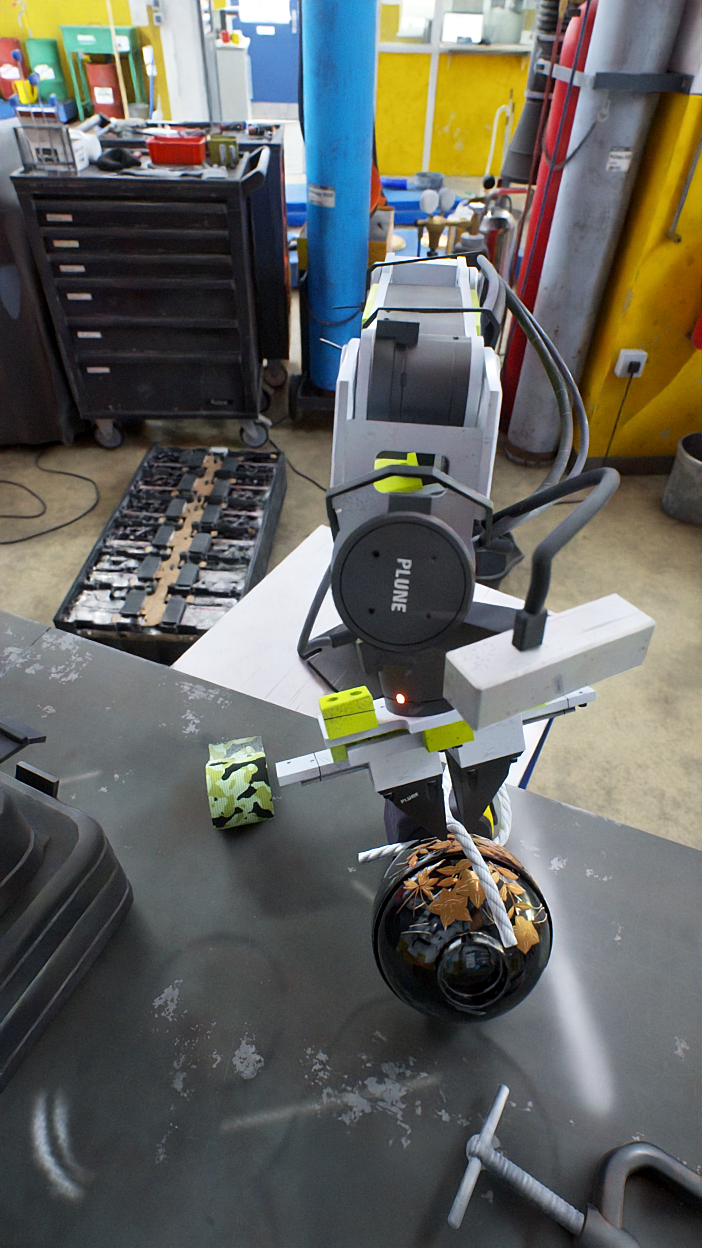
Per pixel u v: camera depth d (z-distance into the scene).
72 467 2.617
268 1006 0.464
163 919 0.505
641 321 2.237
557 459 0.394
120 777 0.593
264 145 2.335
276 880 0.529
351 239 2.329
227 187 2.047
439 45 6.008
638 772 1.668
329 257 2.363
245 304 2.298
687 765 1.687
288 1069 0.438
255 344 2.711
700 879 0.539
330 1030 0.455
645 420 2.508
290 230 5.153
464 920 0.402
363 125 2.116
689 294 2.186
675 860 0.551
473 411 0.332
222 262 2.190
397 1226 0.384
